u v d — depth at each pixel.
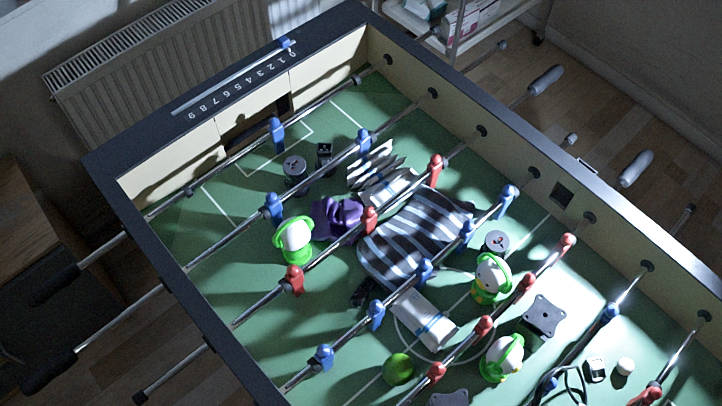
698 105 2.072
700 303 0.939
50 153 1.570
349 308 1.044
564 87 2.345
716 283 0.904
